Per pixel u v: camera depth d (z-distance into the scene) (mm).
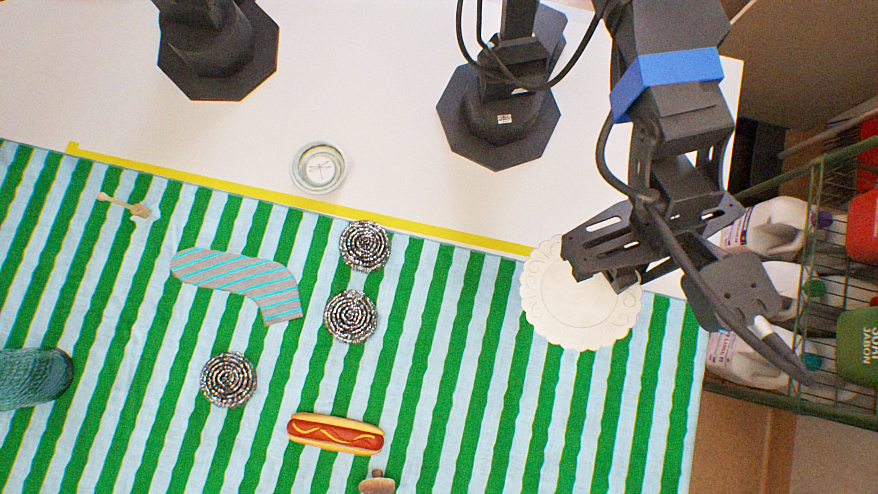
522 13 586
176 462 691
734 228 1365
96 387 706
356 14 826
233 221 755
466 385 722
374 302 739
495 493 696
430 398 717
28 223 745
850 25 1183
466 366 727
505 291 748
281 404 709
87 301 727
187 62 748
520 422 714
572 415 719
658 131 294
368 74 807
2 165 760
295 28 818
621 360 735
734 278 309
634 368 733
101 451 691
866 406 1210
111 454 690
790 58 1342
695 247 335
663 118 290
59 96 784
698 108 287
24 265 733
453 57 817
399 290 744
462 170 782
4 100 780
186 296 733
